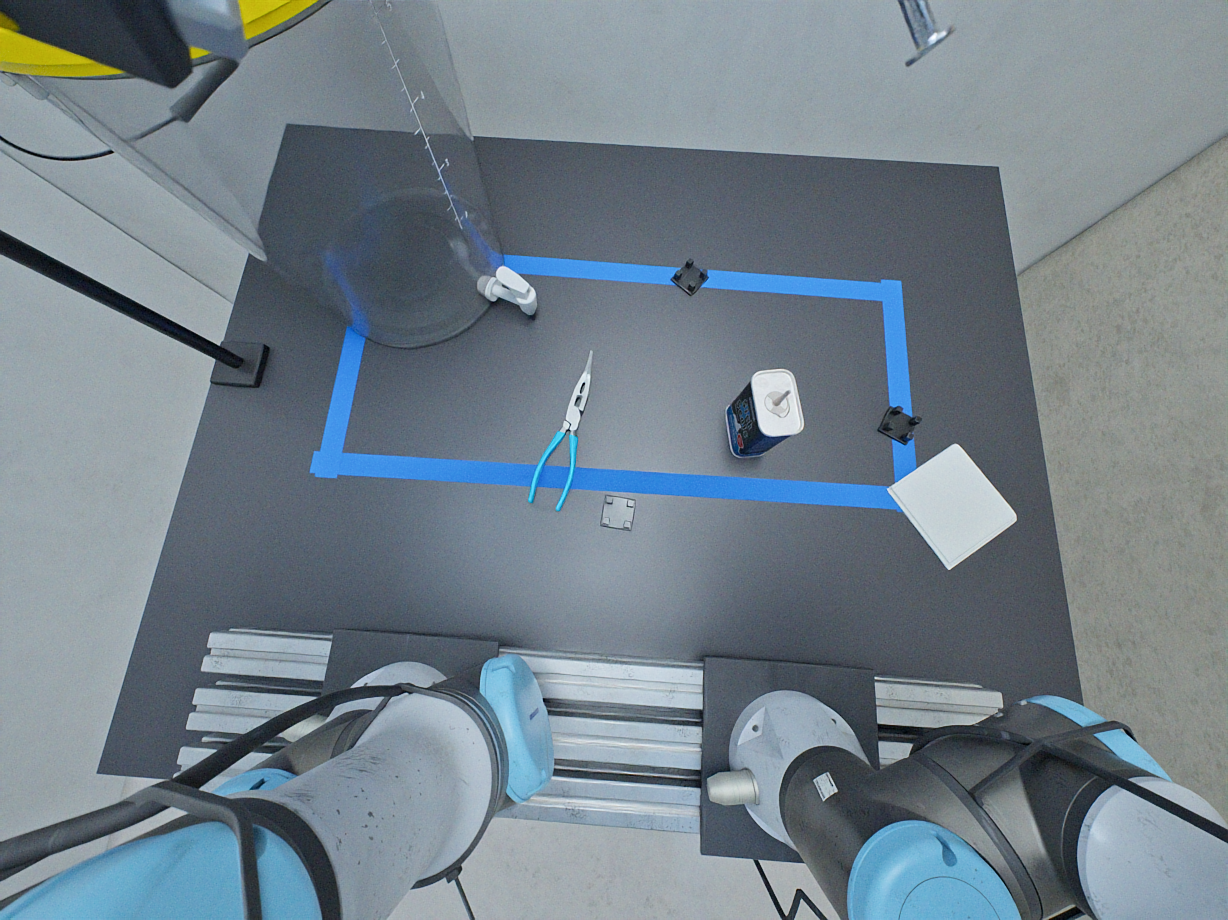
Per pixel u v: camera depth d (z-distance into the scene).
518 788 0.261
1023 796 0.261
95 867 0.078
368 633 0.456
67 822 0.091
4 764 0.894
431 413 0.559
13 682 0.899
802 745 0.366
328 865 0.123
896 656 0.494
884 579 0.513
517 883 1.077
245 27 0.216
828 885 0.273
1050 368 0.885
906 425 0.551
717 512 0.531
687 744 0.445
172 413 1.185
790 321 0.588
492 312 0.591
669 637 0.499
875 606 0.506
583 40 0.587
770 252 0.612
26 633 0.914
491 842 1.096
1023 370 0.573
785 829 0.347
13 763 0.908
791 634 0.500
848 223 0.623
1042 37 0.549
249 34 0.218
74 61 0.208
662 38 0.578
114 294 0.415
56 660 0.968
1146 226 0.737
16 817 0.918
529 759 0.262
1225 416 0.626
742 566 0.516
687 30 0.568
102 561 1.044
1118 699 0.732
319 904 0.115
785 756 0.366
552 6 0.552
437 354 0.577
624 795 0.428
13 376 0.869
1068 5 0.517
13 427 0.874
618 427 0.555
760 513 0.530
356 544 0.522
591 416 0.558
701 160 0.647
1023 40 0.554
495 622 0.502
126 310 0.428
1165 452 0.691
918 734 0.466
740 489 0.537
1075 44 0.554
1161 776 0.256
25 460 0.895
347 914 0.122
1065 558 0.832
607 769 0.455
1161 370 0.703
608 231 0.620
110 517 1.054
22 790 0.925
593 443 0.550
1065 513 0.837
